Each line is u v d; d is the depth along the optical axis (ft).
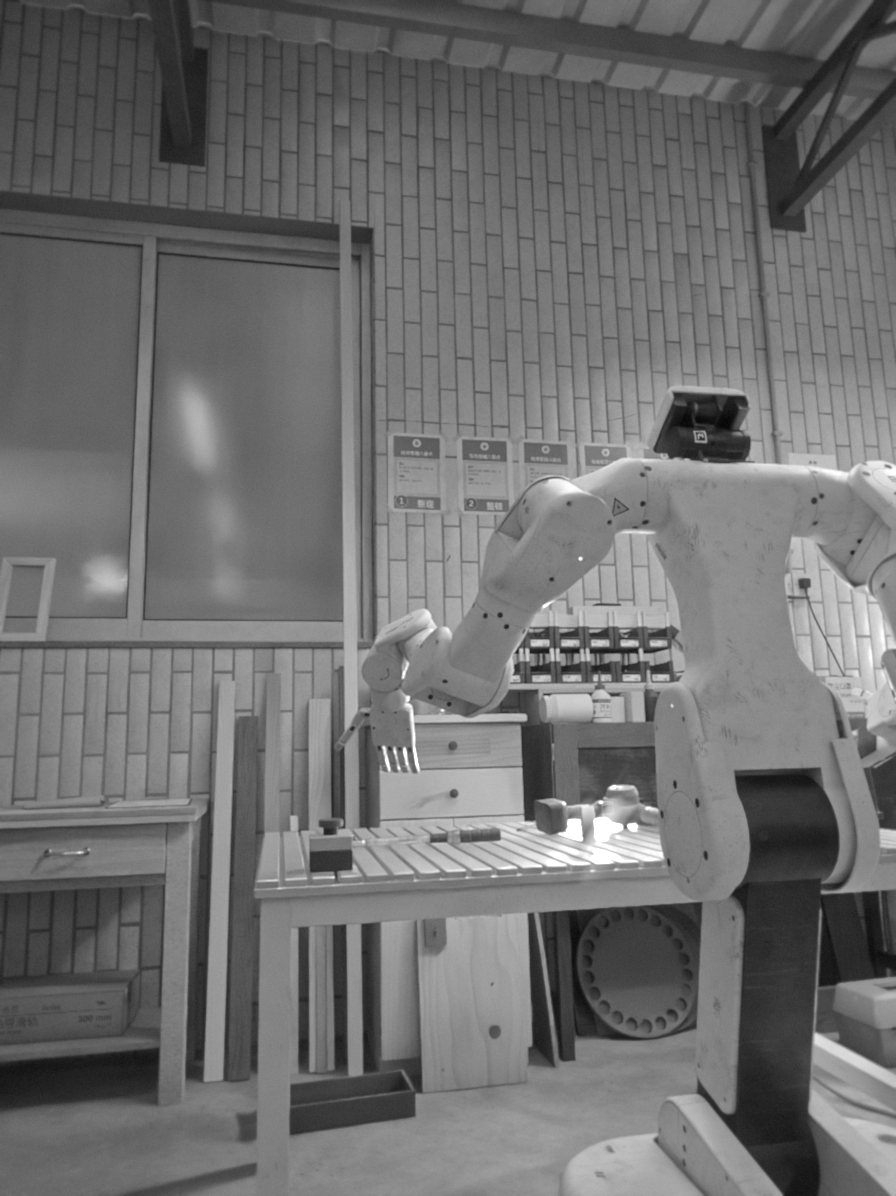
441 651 3.916
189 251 10.402
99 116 9.966
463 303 10.492
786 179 11.756
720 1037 3.435
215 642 9.169
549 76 11.335
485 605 3.775
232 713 8.980
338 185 10.428
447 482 10.049
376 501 9.842
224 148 10.211
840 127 12.161
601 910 9.340
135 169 9.945
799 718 3.451
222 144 10.221
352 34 10.568
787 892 3.314
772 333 11.323
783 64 10.988
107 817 7.362
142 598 9.528
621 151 11.347
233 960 8.095
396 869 4.452
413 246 10.489
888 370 11.596
